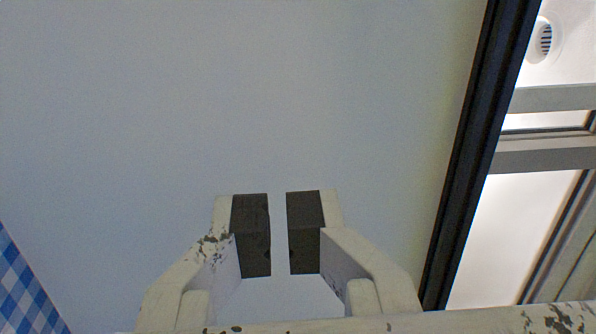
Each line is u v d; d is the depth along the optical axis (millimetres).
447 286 691
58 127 516
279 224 638
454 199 574
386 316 69
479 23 468
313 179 589
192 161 559
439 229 644
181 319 77
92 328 772
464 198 586
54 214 600
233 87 497
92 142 532
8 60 462
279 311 773
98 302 727
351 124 538
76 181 567
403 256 700
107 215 607
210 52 470
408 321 67
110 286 703
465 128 534
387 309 77
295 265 106
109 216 609
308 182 592
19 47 454
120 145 537
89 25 445
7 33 445
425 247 689
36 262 658
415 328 66
